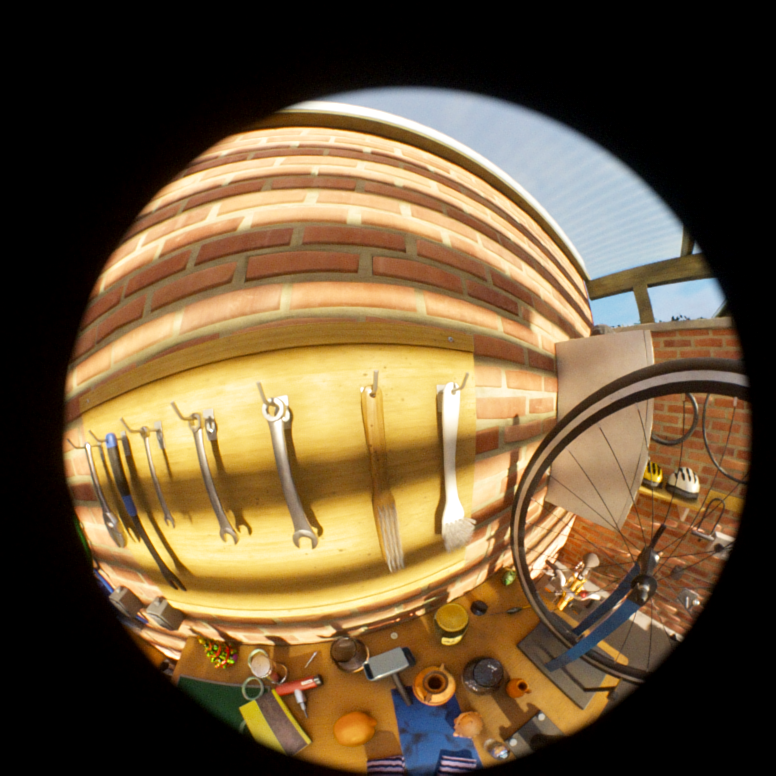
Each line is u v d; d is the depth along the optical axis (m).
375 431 0.187
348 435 0.209
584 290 0.620
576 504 0.391
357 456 0.217
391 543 0.220
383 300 0.214
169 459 0.106
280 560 0.188
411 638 0.290
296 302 0.170
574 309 0.518
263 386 0.160
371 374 0.208
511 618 0.294
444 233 0.228
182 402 0.112
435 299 0.245
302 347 0.171
